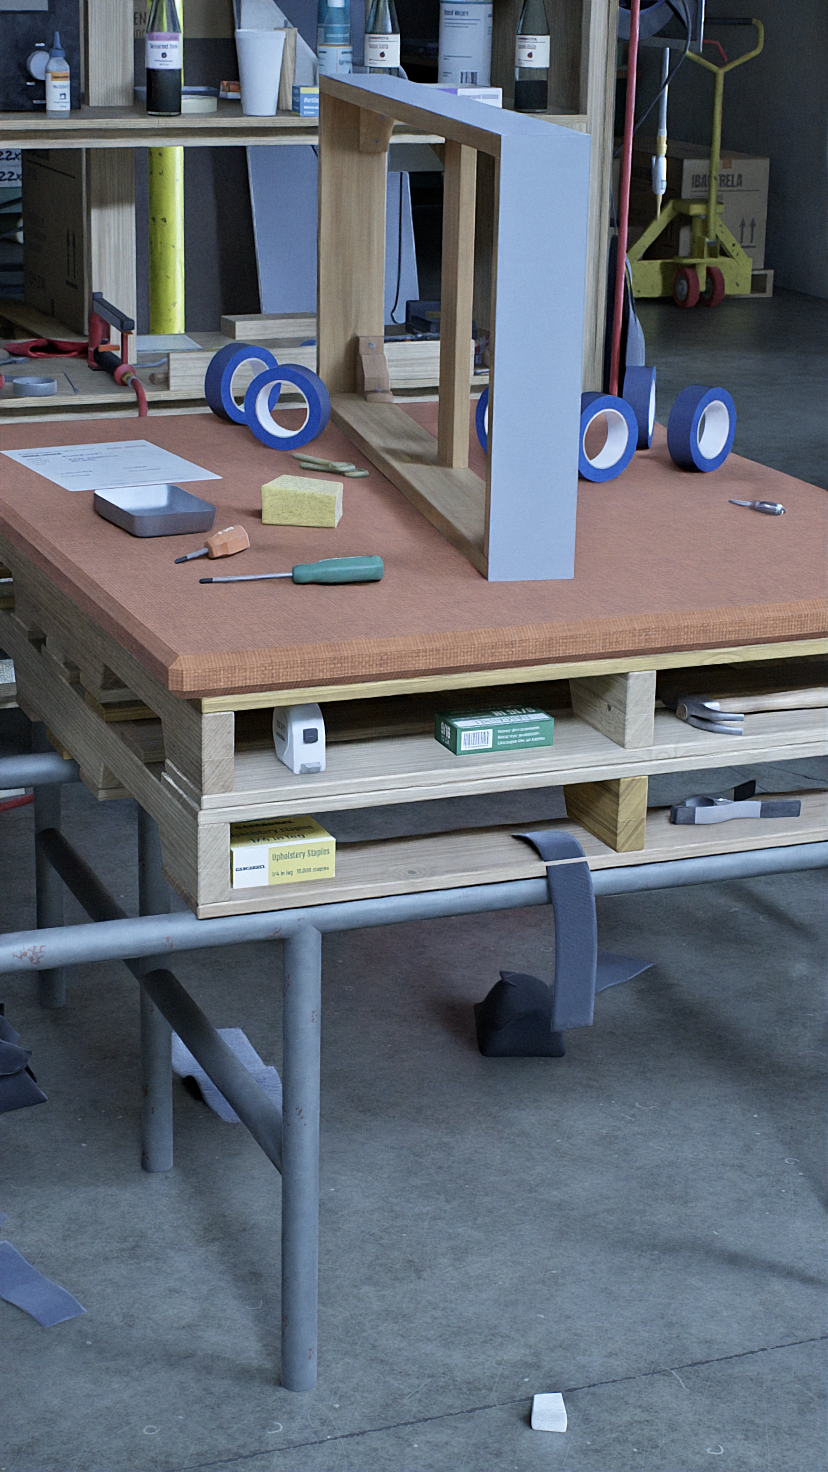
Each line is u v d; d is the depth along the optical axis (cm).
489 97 484.5
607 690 286.5
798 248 1183.2
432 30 1467.4
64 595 312.9
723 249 1154.7
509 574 293.3
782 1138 356.6
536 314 284.7
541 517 292.1
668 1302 313.4
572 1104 365.6
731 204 1149.6
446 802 489.4
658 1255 324.5
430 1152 350.4
